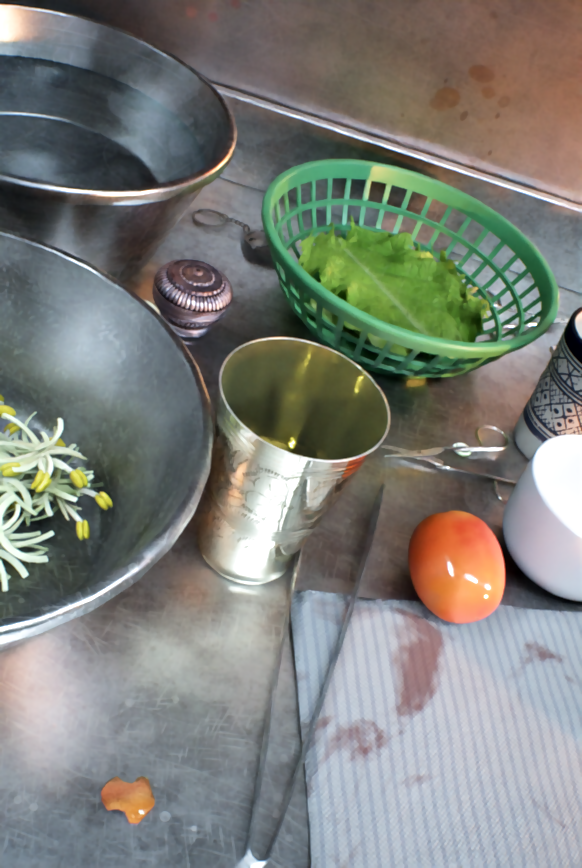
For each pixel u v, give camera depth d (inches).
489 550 20.33
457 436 26.37
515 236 29.75
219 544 19.87
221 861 16.28
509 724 19.85
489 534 20.74
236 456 17.42
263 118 30.88
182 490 16.92
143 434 19.84
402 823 17.63
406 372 26.23
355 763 18.25
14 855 15.41
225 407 17.04
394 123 31.02
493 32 28.49
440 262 30.70
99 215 22.74
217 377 25.26
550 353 30.79
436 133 31.08
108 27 28.19
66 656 18.20
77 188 21.57
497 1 27.84
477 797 18.44
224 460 17.90
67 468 19.22
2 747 16.60
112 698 17.85
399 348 26.96
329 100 30.75
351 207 32.85
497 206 32.07
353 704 19.08
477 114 30.42
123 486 20.09
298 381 19.66
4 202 22.07
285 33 29.36
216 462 18.33
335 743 18.43
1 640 13.78
